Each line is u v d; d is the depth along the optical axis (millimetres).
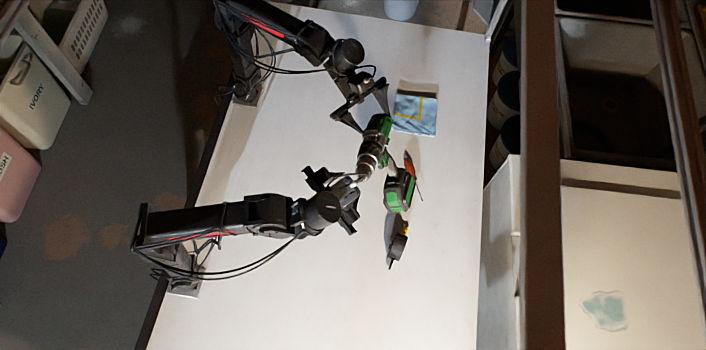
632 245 1231
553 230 436
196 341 1180
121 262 2096
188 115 2447
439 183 1399
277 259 1280
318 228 827
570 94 1940
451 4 2863
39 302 2008
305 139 1449
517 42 2073
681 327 1142
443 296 1252
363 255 1294
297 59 1585
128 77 2540
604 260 1210
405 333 1207
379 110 1506
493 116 2427
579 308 1154
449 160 1435
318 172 945
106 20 2707
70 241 2130
